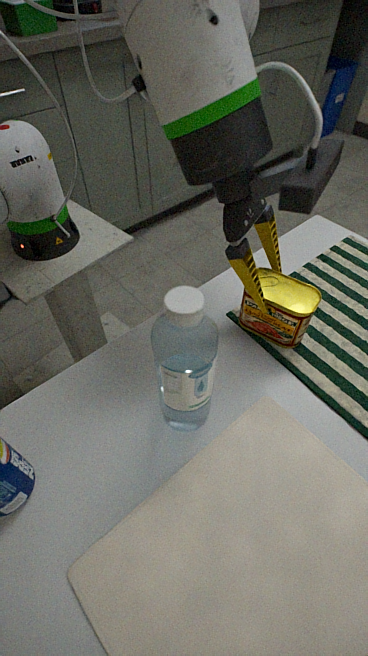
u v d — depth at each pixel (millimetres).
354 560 338
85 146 1380
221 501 373
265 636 304
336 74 2319
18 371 1351
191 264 1747
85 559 341
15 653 301
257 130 334
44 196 688
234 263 404
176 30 280
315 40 1861
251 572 333
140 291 1627
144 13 279
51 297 916
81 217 884
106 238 826
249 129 328
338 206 2068
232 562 338
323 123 2571
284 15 1632
